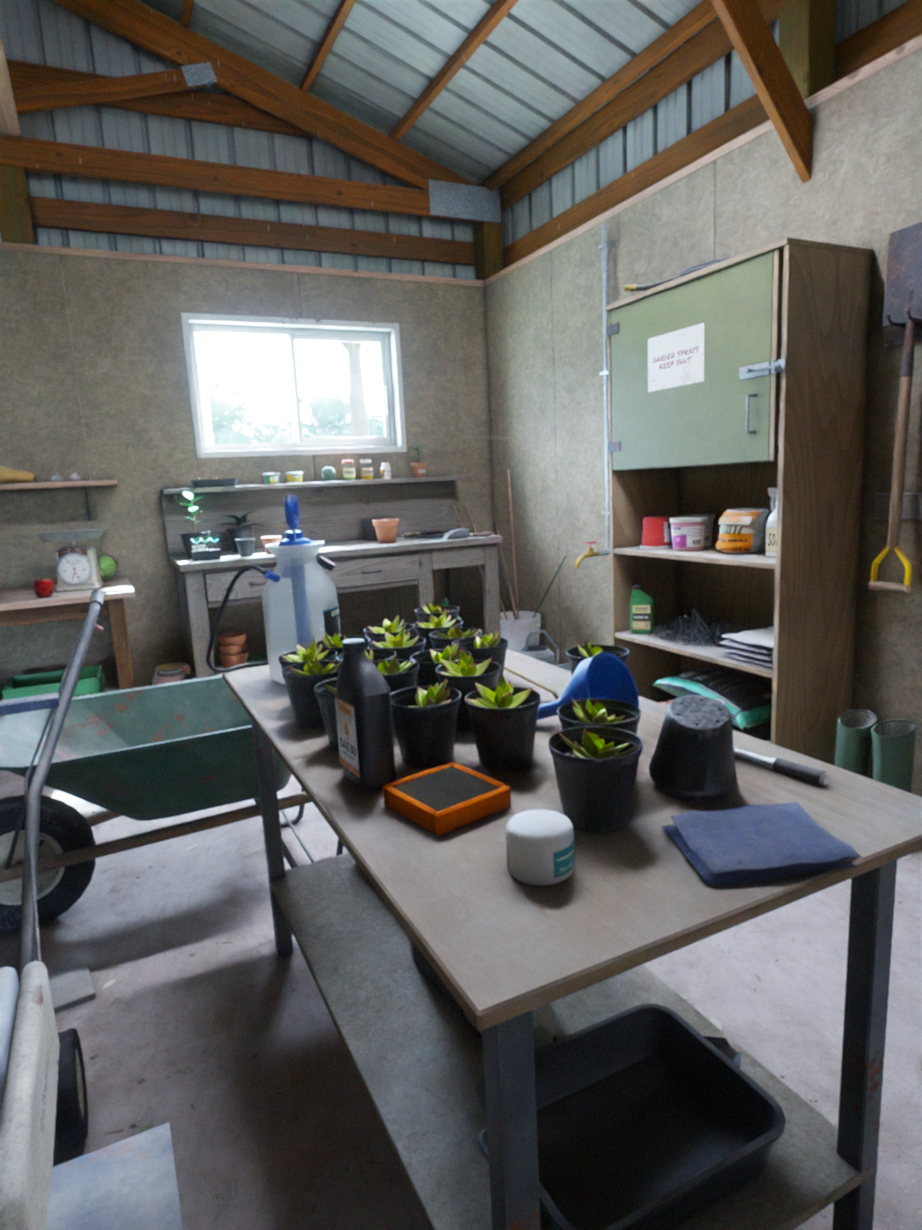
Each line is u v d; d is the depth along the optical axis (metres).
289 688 1.373
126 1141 0.999
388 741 1.078
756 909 0.757
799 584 2.517
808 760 1.113
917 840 0.869
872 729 2.317
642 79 3.509
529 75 3.720
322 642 1.661
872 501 2.568
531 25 3.395
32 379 3.746
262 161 4.258
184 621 4.129
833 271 2.382
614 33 3.325
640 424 2.998
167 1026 1.698
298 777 1.163
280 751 1.275
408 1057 1.283
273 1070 1.553
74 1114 1.325
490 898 0.788
